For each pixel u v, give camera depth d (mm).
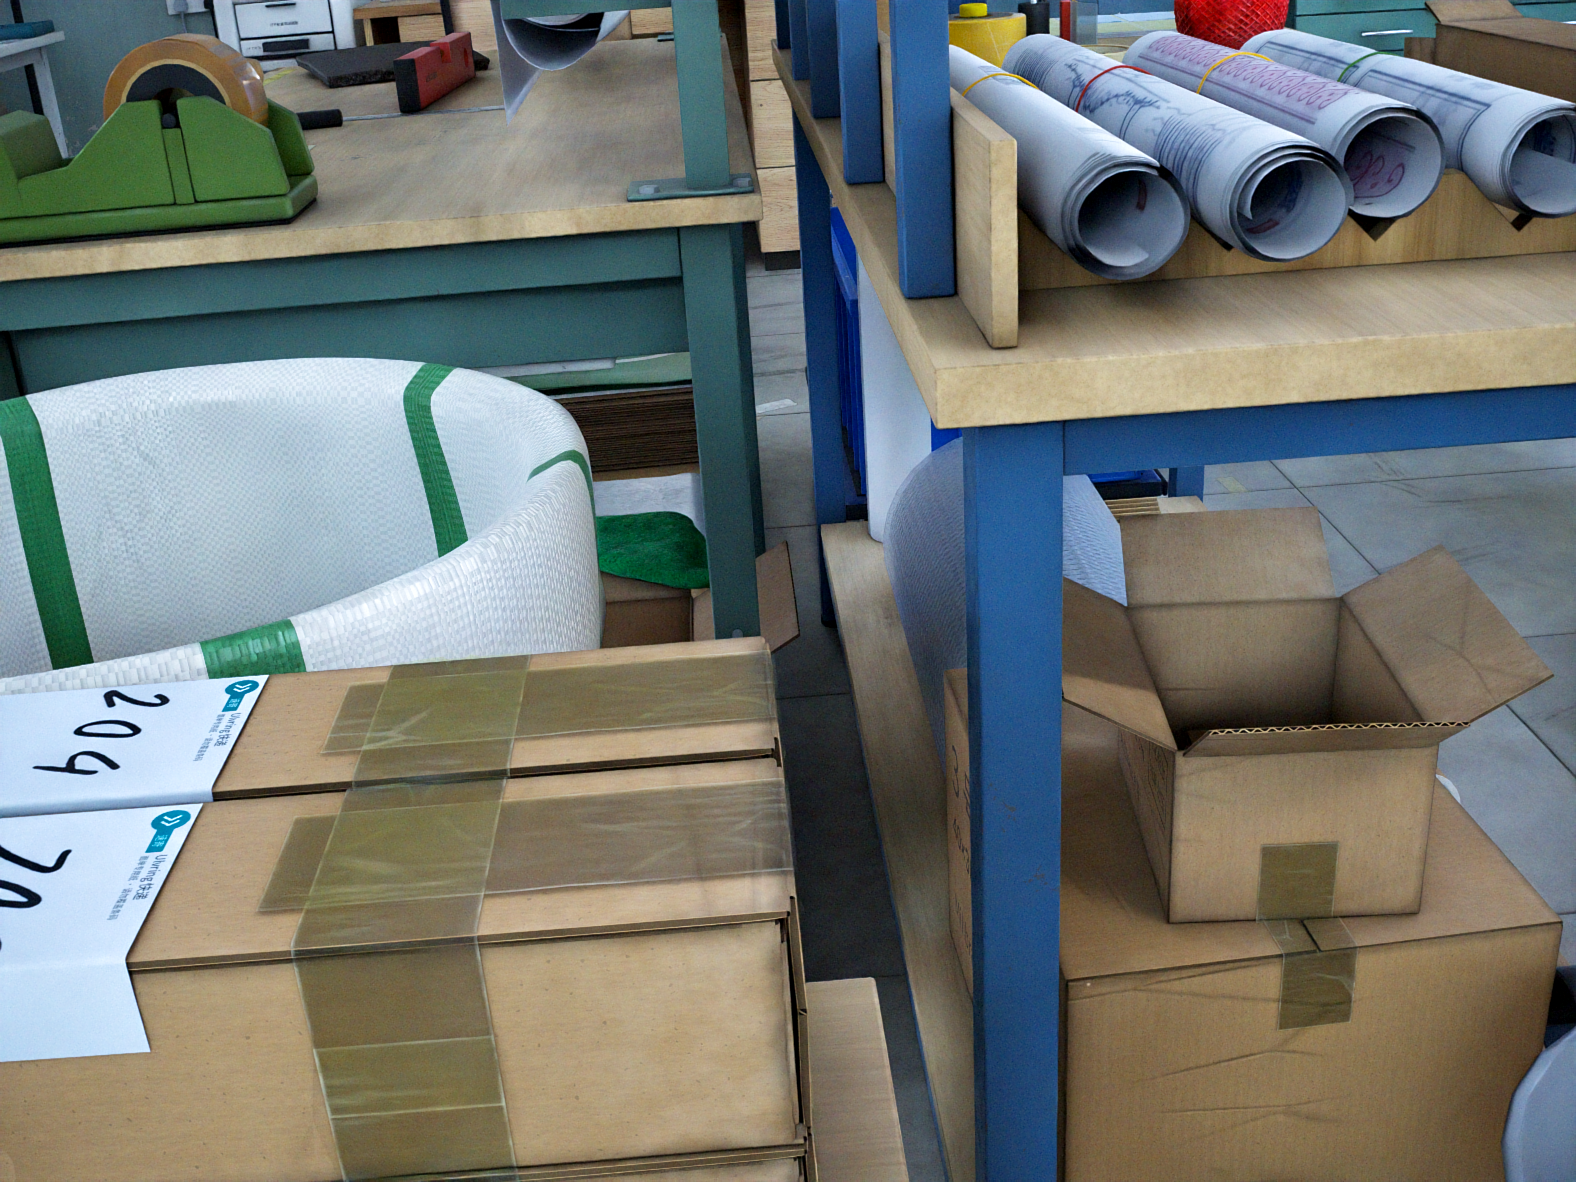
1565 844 1727
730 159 1225
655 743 474
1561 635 2171
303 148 1155
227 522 1013
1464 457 2804
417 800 452
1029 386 700
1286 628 1106
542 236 1092
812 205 2097
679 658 523
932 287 801
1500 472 2732
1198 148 767
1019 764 797
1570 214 780
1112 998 938
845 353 2482
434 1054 407
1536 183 816
